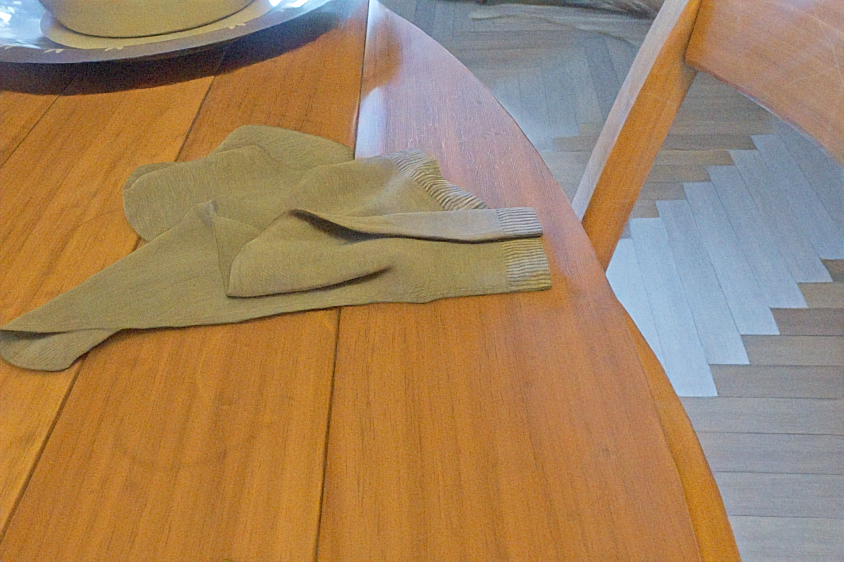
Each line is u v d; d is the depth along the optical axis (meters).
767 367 1.280
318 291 0.348
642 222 1.629
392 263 0.338
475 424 0.287
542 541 0.247
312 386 0.306
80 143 0.483
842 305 1.391
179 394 0.306
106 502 0.267
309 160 0.436
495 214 0.378
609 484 0.263
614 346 0.316
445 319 0.334
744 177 1.748
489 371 0.308
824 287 1.433
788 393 1.232
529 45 2.426
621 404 0.291
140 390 0.309
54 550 0.253
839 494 1.080
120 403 0.304
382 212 0.395
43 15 0.651
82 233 0.402
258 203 0.401
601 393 0.296
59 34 0.612
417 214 0.382
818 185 1.706
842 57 0.269
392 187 0.414
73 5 0.564
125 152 0.470
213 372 0.315
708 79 2.164
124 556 0.250
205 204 0.367
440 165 0.439
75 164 0.461
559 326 0.327
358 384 0.306
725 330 1.355
